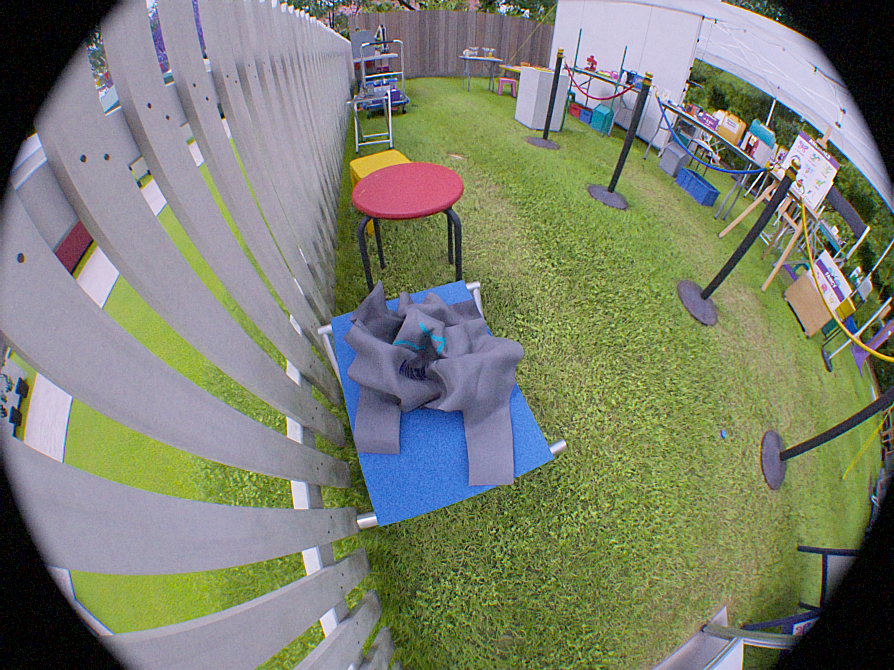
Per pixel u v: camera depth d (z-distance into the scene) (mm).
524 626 458
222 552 154
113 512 62
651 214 1502
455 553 592
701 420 761
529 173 1663
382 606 459
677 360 906
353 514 571
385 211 608
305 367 555
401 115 2476
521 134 2152
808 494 411
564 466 705
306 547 312
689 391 811
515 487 692
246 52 258
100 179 74
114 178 90
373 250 1187
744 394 800
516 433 349
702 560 470
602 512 623
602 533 595
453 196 645
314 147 857
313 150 841
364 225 647
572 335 966
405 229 1224
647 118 2268
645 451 721
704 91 3118
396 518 287
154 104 108
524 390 831
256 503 617
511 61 4485
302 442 480
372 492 304
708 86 3056
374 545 565
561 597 487
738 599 305
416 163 759
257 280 394
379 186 680
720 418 755
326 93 1109
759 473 590
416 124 2215
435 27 3576
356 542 552
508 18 3502
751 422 723
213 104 217
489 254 1160
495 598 502
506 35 3884
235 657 76
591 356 919
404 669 366
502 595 520
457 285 483
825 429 561
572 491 677
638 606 437
